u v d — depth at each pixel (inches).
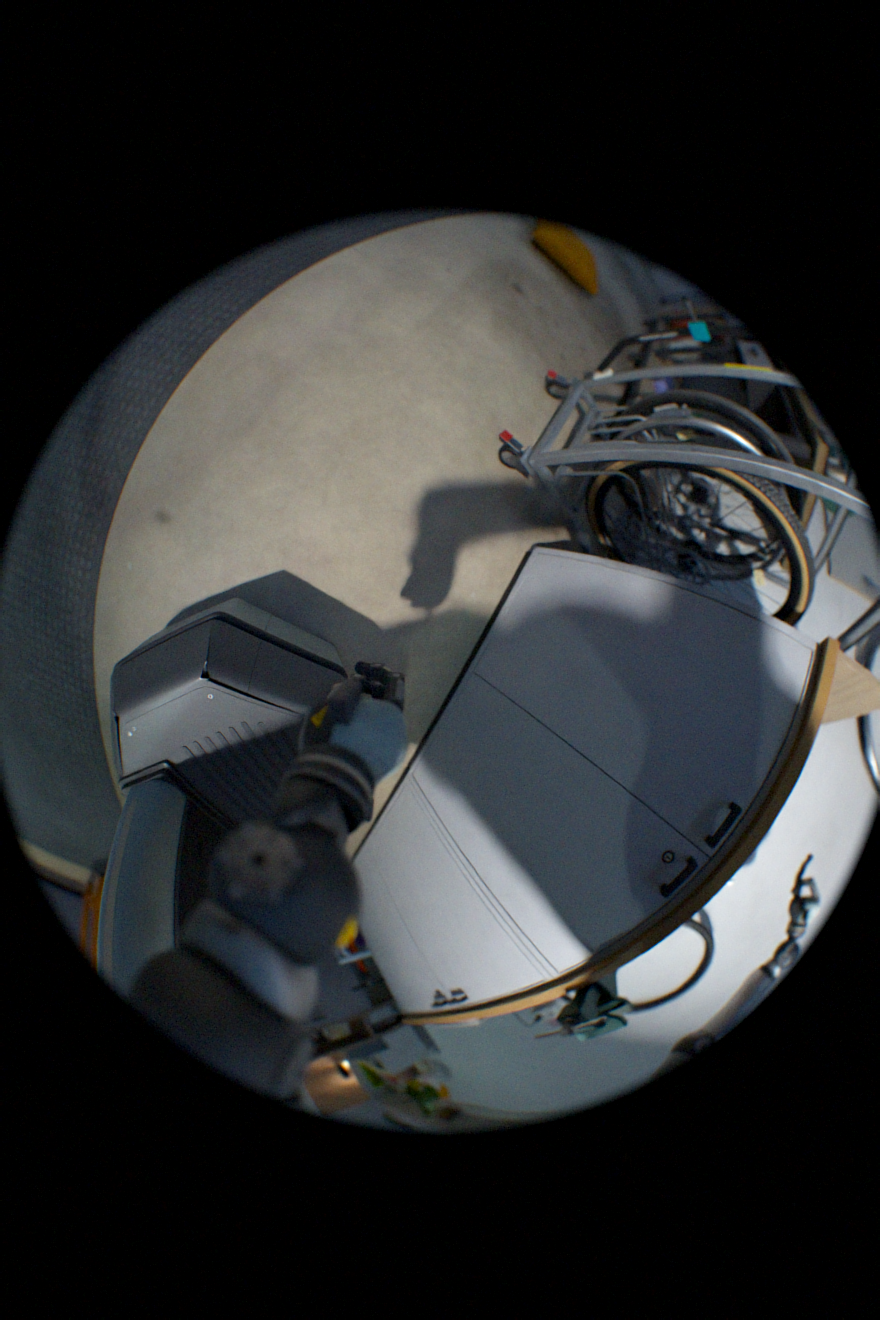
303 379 9.09
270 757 11.81
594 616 18.99
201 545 11.63
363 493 16.59
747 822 6.14
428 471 18.13
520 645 24.27
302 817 3.52
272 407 9.35
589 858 13.50
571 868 14.11
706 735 10.31
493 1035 18.17
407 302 7.01
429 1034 25.35
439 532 21.58
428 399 14.34
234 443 9.41
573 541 31.88
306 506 14.87
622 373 10.12
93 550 5.32
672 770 11.51
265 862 2.48
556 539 29.85
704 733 10.45
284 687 11.65
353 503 16.61
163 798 6.90
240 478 11.09
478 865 19.94
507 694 23.89
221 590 13.96
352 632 21.70
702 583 16.30
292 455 12.30
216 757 9.88
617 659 16.72
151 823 5.38
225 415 7.73
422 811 27.62
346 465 14.76
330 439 13.03
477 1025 21.91
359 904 3.11
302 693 12.39
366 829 36.30
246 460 10.64
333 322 6.53
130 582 8.77
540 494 25.12
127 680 6.53
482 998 12.12
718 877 5.86
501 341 12.35
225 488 10.81
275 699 10.97
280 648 12.18
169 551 10.17
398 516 18.99
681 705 12.19
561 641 20.95
